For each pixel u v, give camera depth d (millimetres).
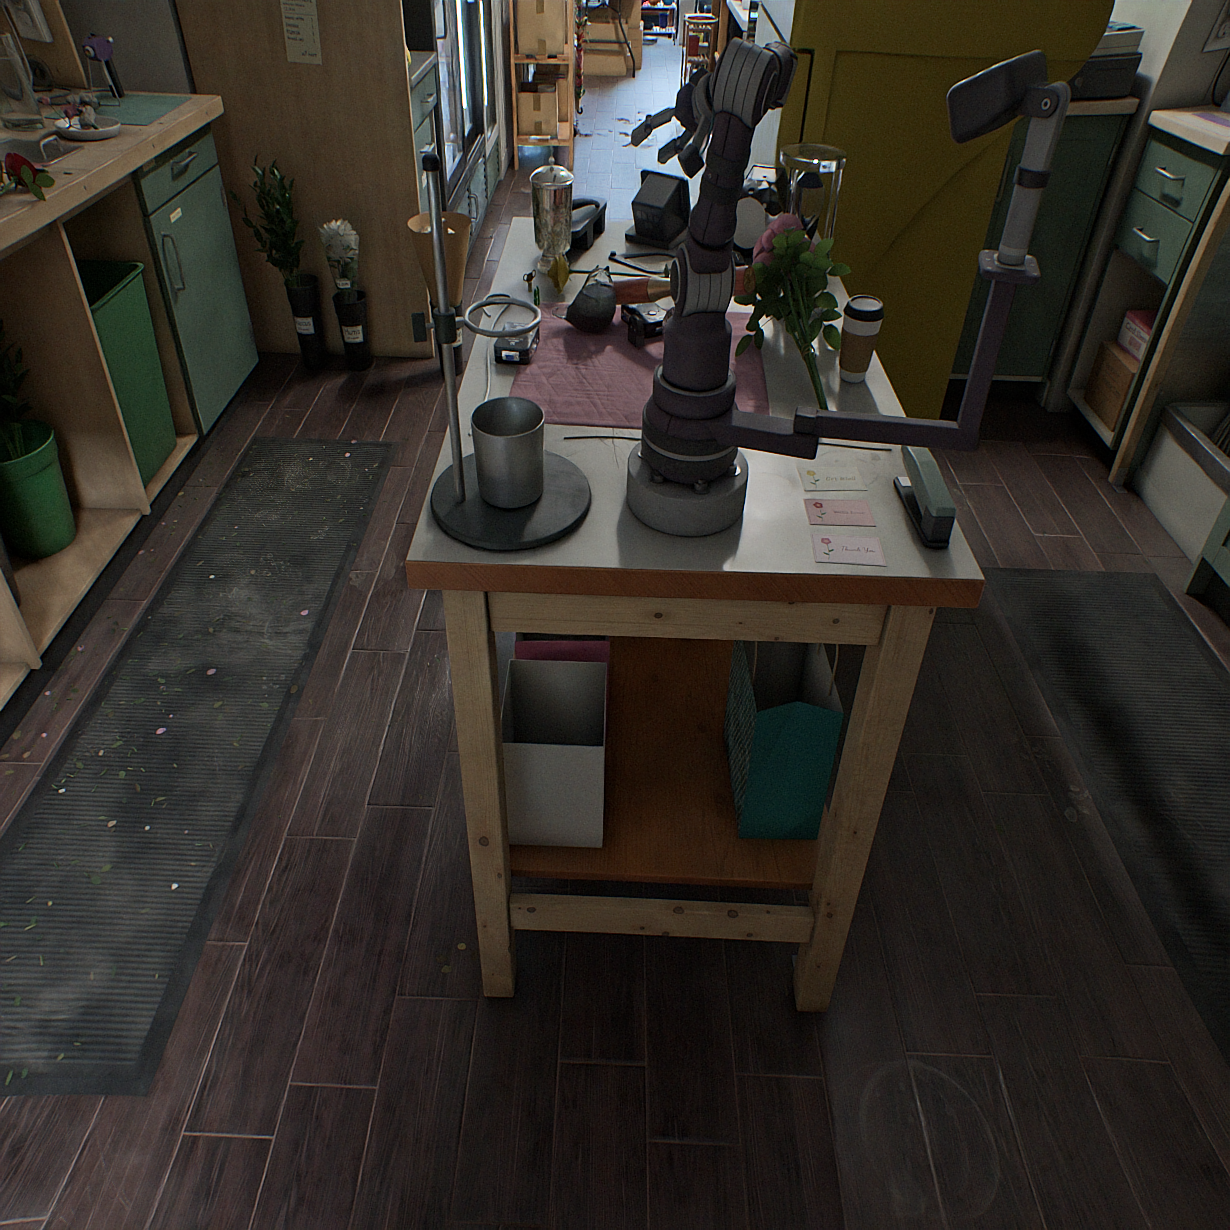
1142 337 2963
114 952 1685
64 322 2277
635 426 1317
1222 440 2792
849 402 1381
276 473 2965
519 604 1150
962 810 1973
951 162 2030
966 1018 1623
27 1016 1593
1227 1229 1405
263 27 3026
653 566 1061
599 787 1477
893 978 1678
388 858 1854
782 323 1607
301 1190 1397
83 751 2053
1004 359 3323
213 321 2968
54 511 2364
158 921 1735
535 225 1736
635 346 1518
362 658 2307
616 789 1659
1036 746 2118
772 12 2229
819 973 1554
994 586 2570
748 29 3174
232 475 2956
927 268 2180
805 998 1598
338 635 2373
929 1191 1412
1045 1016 1627
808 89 1969
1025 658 2346
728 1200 1399
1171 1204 1417
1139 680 2286
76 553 2416
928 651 2366
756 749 1466
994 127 862
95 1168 1419
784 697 1711
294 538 2692
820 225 2125
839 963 1539
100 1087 1506
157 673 2248
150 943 1700
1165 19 2782
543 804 1505
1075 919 1776
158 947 1694
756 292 1511
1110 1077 1549
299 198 3329
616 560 1069
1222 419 2834
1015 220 876
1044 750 2109
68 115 2373
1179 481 2738
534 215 1727
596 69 8122
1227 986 1677
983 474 3036
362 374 3536
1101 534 2780
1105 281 3070
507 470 1087
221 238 3010
